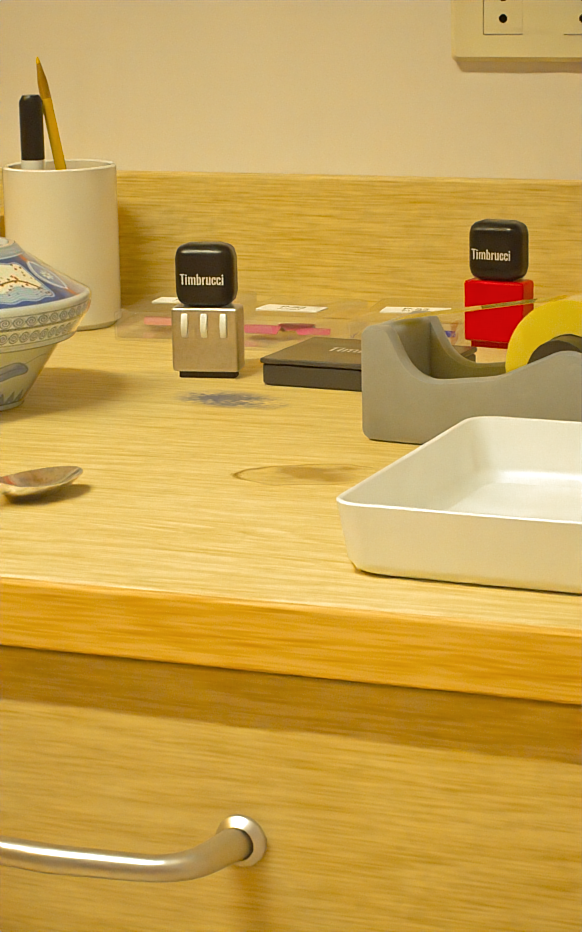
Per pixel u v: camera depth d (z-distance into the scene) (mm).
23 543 956
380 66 1456
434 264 1452
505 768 857
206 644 878
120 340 1422
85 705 917
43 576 907
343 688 874
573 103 1416
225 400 1236
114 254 1465
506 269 1351
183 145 1515
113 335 1440
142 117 1522
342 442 1130
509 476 1033
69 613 897
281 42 1476
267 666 871
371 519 886
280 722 887
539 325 1096
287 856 899
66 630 899
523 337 1101
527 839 860
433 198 1443
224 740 898
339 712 877
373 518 885
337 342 1312
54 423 1187
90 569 915
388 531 884
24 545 953
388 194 1453
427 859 877
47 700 923
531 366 1082
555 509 982
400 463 956
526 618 840
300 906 901
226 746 898
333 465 1083
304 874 897
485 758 859
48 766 929
